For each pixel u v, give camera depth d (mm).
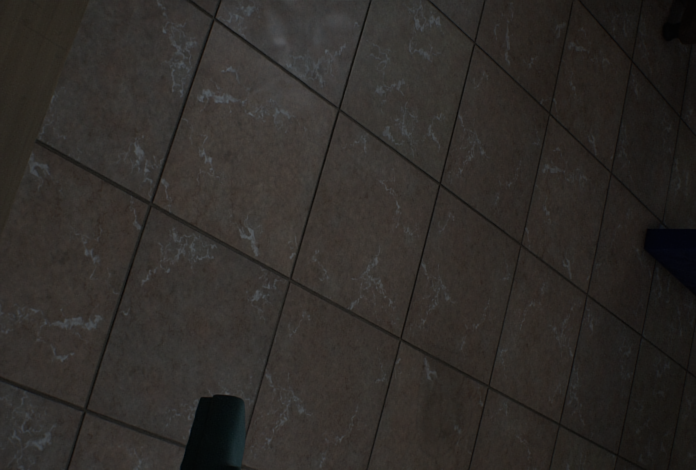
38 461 1568
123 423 1687
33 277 1566
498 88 2450
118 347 1679
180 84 1770
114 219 1674
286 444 1951
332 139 2041
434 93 2274
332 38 2041
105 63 1659
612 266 2851
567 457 2685
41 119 602
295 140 1969
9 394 1533
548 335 2610
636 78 2961
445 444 2304
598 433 2803
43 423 1575
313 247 2003
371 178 2124
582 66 2736
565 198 2668
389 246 2164
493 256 2434
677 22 3170
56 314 1595
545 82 2601
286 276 1952
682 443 3199
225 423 269
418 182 2233
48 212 1585
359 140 2098
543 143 2593
